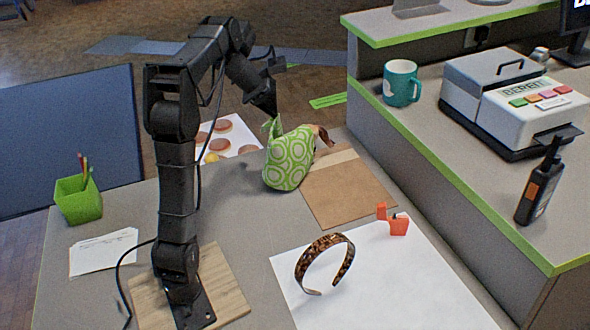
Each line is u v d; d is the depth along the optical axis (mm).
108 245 978
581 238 680
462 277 852
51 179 2397
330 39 3724
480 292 823
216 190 1113
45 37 4254
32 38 4257
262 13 4381
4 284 1840
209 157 1667
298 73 3245
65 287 899
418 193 989
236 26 853
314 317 804
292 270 893
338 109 2793
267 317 811
